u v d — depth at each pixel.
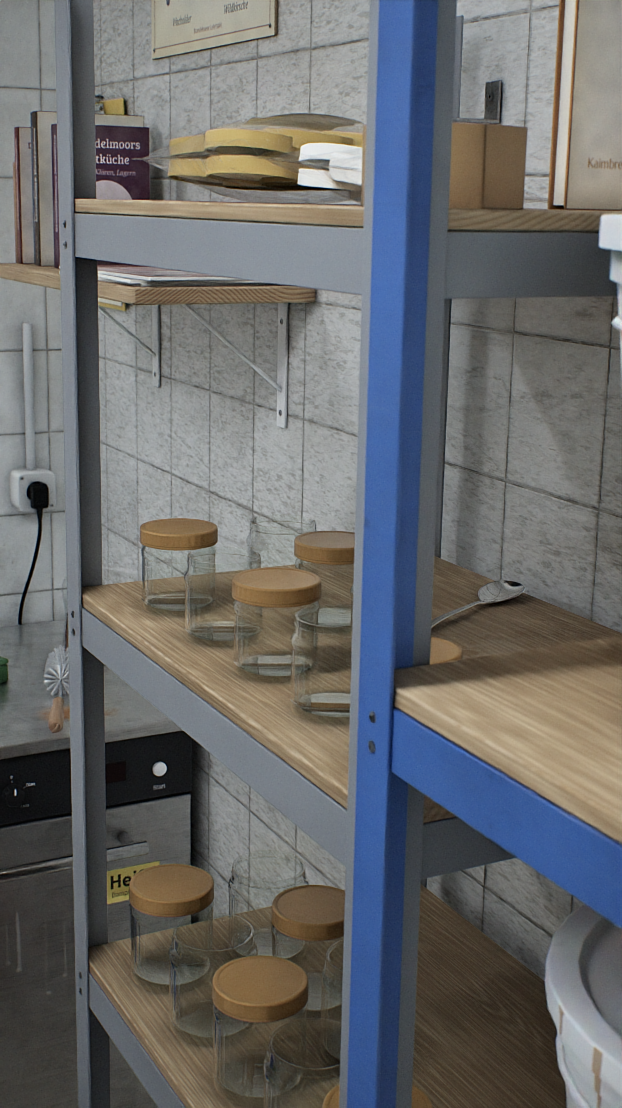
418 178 0.779
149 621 1.277
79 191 1.301
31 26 2.485
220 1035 1.326
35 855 2.161
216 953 1.469
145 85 2.223
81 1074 1.496
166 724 2.203
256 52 1.879
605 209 1.011
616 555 1.328
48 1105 2.268
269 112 1.862
